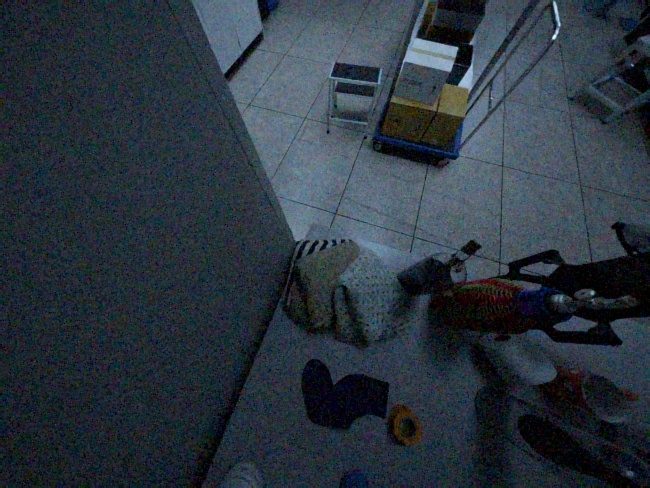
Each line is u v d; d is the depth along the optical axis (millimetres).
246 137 172
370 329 337
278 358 369
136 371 137
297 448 322
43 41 62
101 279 98
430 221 1478
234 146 159
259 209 233
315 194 1566
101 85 77
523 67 2167
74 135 74
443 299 247
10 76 58
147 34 85
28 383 84
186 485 288
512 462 316
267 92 2017
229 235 191
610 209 1514
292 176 1630
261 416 338
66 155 74
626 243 246
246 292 273
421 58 1171
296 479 309
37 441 94
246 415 338
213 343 229
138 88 88
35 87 63
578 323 391
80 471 120
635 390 351
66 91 69
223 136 144
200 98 118
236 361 323
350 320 352
